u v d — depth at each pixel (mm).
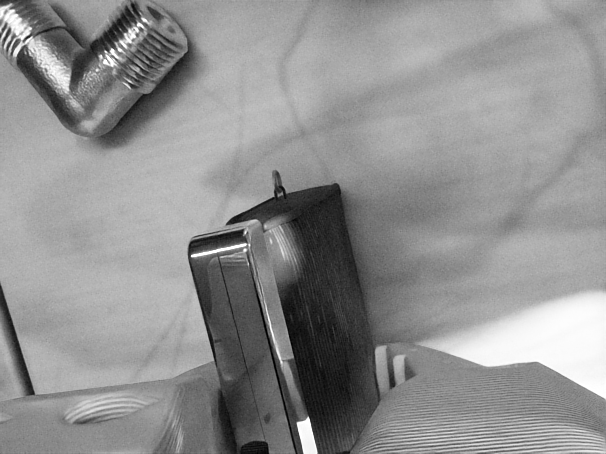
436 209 140
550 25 128
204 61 144
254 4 140
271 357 80
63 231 159
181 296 156
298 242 97
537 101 131
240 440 83
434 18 133
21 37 136
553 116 131
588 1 126
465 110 135
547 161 133
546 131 132
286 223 96
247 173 147
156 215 153
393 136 139
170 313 157
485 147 135
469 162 136
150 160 151
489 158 135
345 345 108
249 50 142
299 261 95
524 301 139
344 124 140
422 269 143
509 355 142
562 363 140
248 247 78
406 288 144
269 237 87
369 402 116
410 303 144
